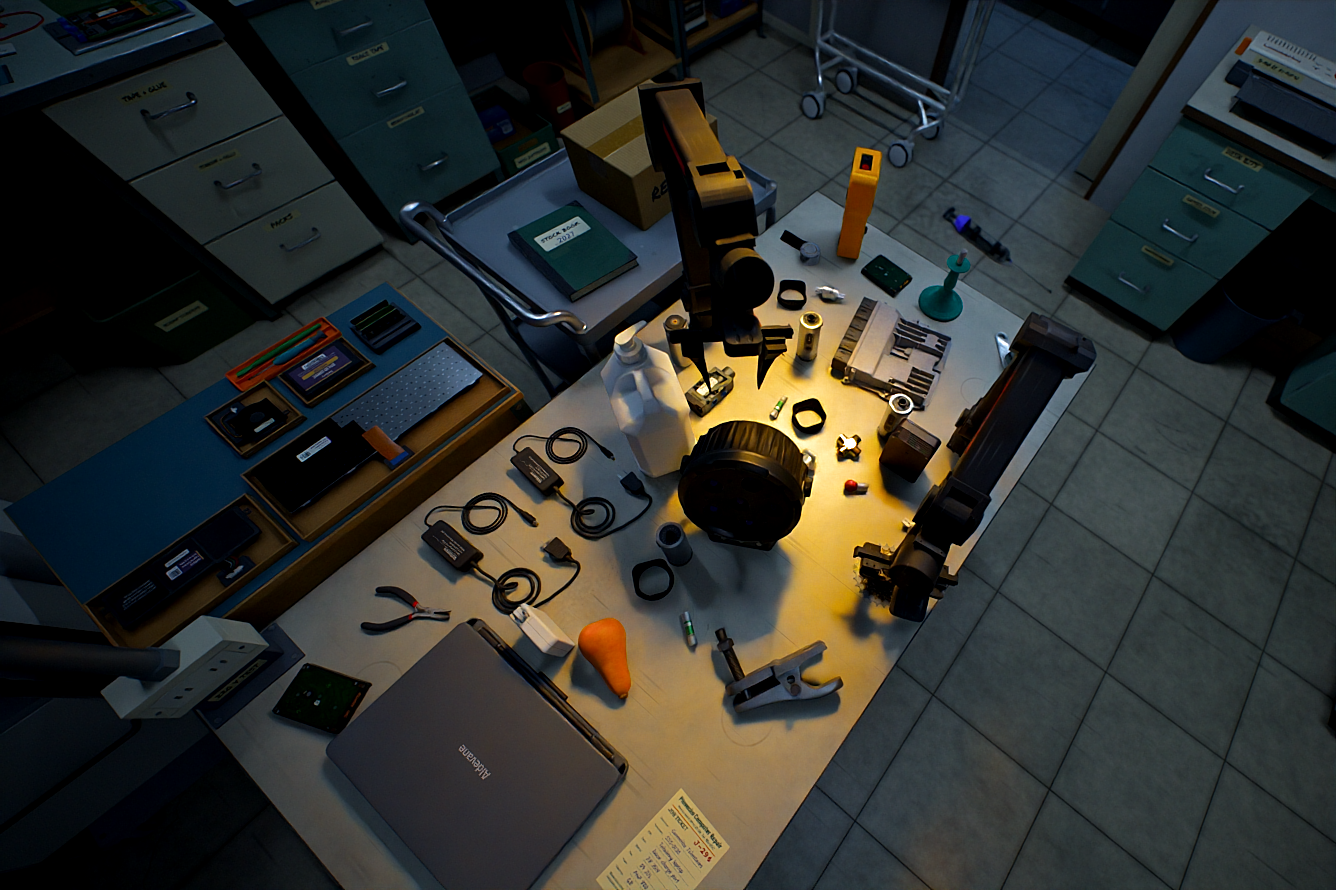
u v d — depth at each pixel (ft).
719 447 2.400
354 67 5.252
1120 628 5.540
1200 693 5.338
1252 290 6.829
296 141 5.271
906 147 7.984
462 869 2.202
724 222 2.019
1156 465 6.436
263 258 5.624
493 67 8.146
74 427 5.369
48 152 5.409
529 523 2.936
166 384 5.655
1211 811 4.895
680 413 2.656
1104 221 8.242
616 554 2.911
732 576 2.921
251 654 2.381
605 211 3.796
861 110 8.831
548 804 2.324
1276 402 6.919
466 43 7.683
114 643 2.322
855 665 2.788
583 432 3.186
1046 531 5.925
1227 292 6.988
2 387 5.470
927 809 4.683
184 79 4.474
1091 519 6.043
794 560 2.993
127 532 2.565
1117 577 5.776
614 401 2.656
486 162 6.815
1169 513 6.174
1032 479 6.188
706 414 3.331
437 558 2.811
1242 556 6.030
